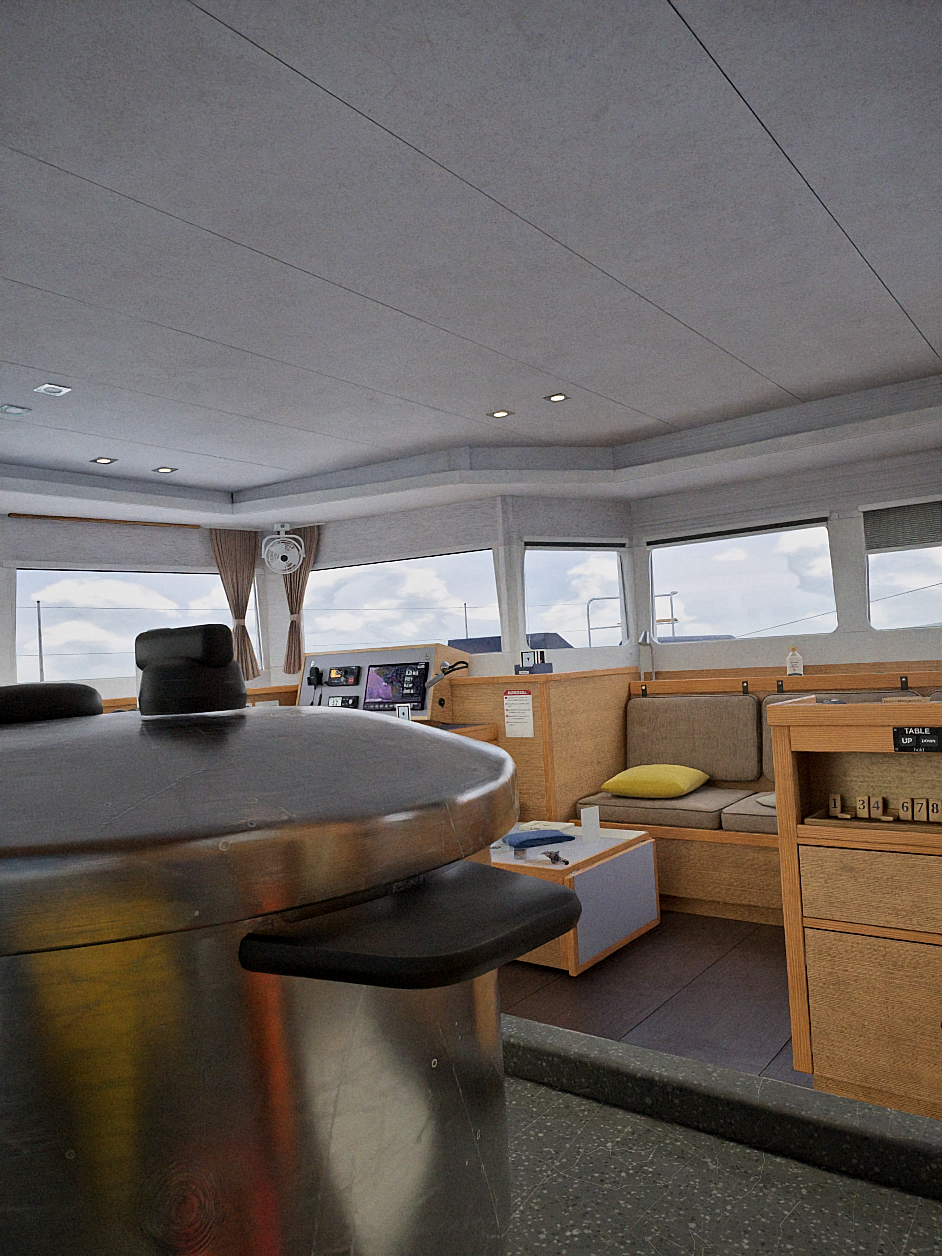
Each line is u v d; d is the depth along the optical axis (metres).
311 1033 0.168
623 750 4.337
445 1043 0.195
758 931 3.319
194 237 1.905
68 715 0.276
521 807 3.892
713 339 2.735
